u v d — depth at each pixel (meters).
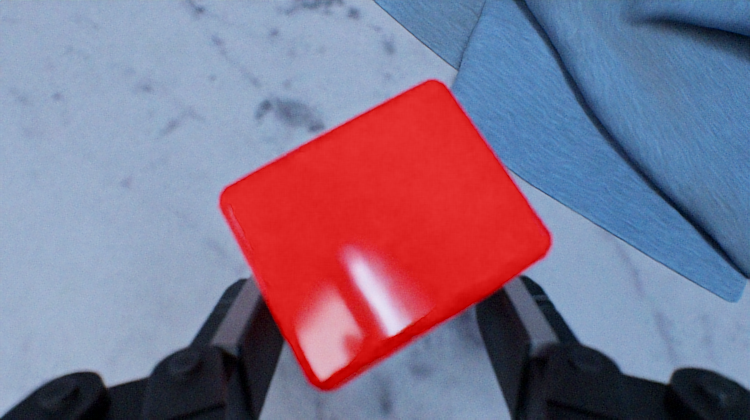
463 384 0.144
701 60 0.178
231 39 0.179
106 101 0.170
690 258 0.155
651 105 0.157
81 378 0.069
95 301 0.150
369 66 0.176
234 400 0.077
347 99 0.172
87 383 0.068
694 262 0.155
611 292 0.153
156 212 0.158
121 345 0.146
